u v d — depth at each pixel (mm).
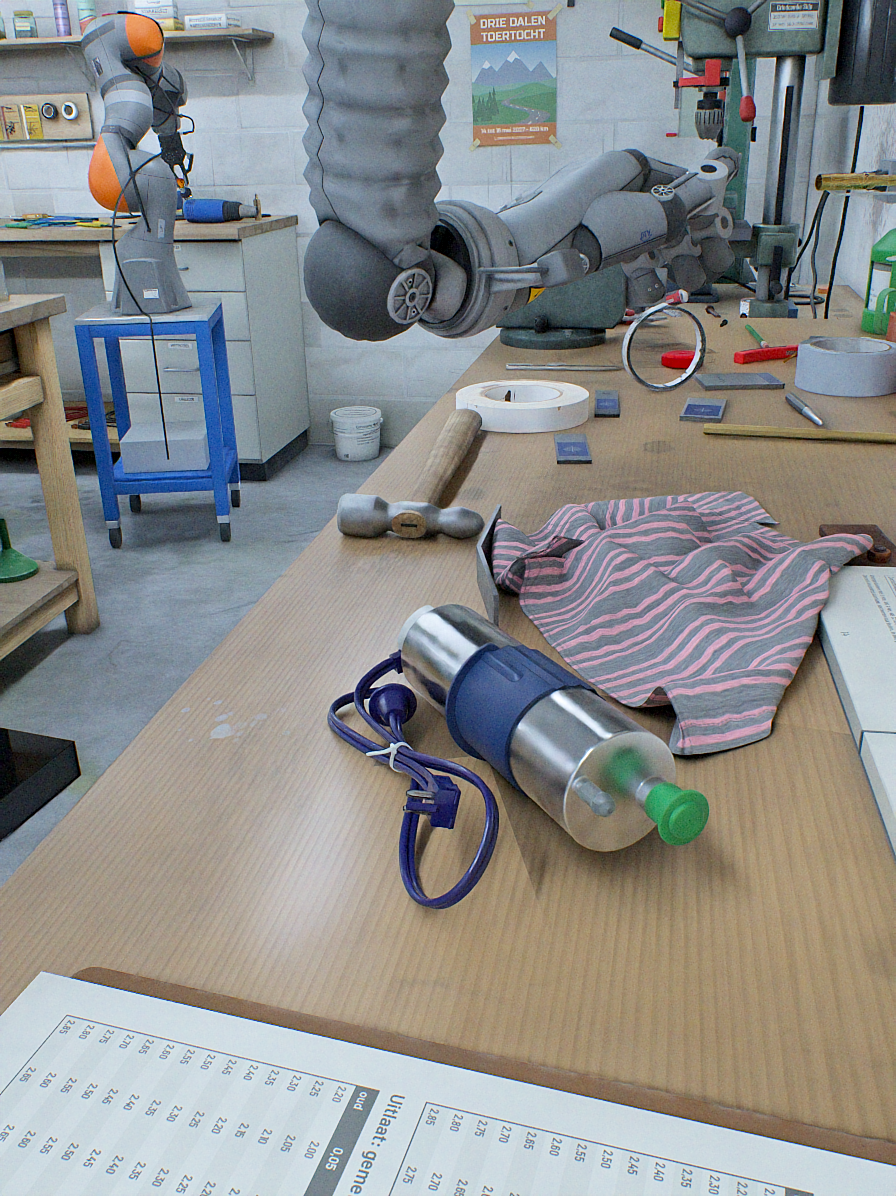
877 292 1480
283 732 524
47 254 3775
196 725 532
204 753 508
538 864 426
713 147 3716
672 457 950
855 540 666
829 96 1746
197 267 3642
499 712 443
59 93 4071
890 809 435
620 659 582
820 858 425
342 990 365
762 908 399
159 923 398
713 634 574
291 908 404
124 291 3100
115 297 3174
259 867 428
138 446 3300
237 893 413
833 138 3159
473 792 473
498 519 729
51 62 4031
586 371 1297
